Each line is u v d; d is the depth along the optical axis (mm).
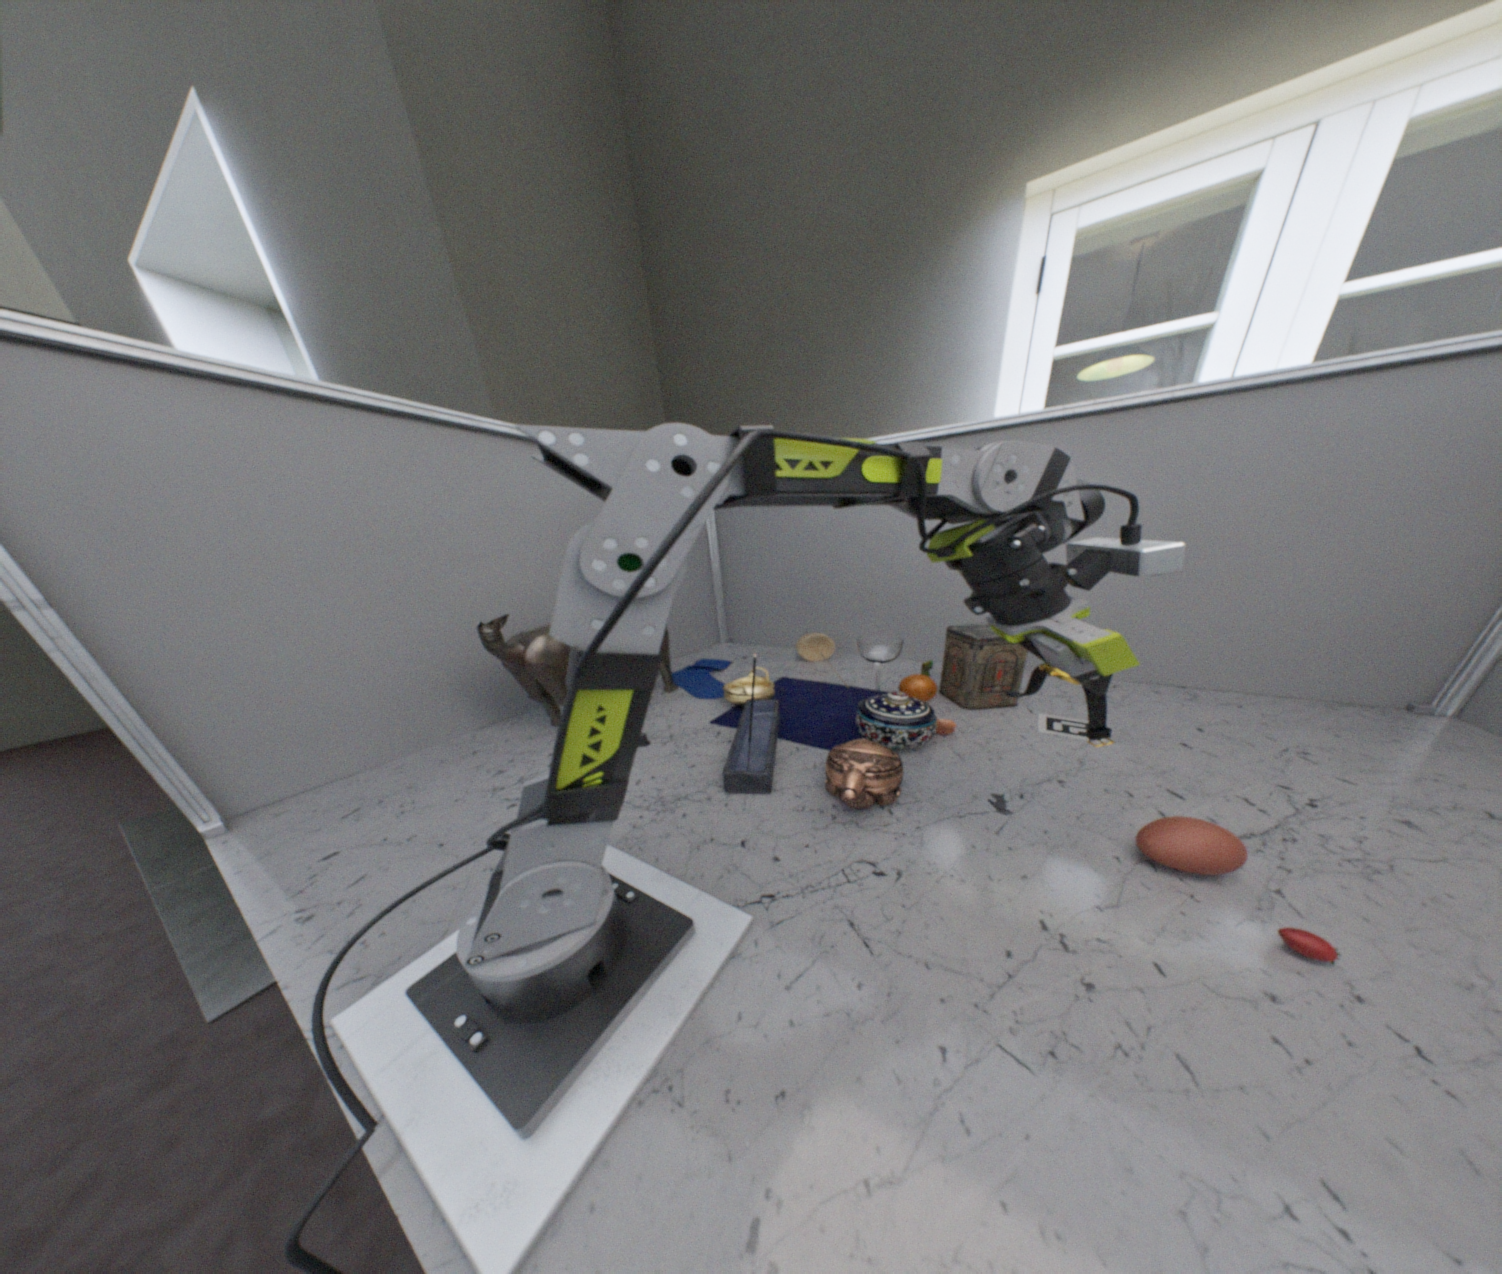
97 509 402
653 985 284
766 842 427
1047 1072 235
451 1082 236
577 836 236
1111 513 754
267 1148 709
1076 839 413
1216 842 347
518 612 768
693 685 923
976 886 362
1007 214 753
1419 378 547
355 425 546
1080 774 523
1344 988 271
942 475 242
